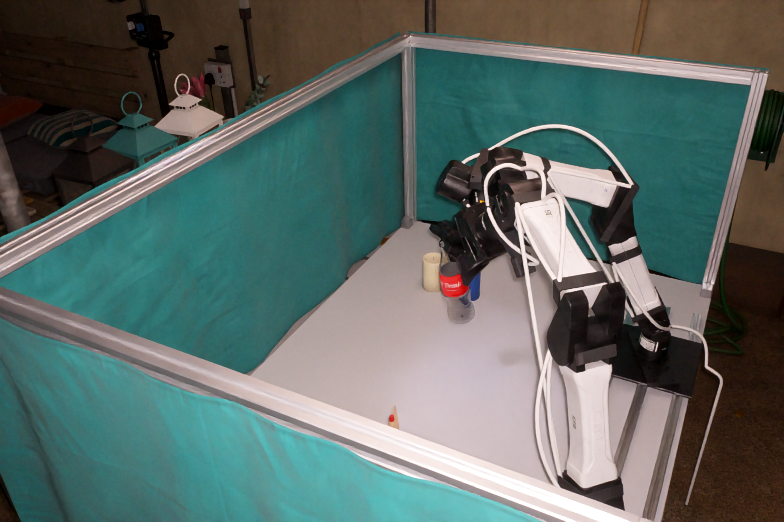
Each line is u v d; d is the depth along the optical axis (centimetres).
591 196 133.5
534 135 187.5
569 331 99.2
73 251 107.8
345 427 64.9
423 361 161.1
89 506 94.7
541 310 176.9
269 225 154.4
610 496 108.0
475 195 135.3
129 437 80.9
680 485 217.1
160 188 122.4
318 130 162.6
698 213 176.8
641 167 179.6
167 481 80.9
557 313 101.6
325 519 70.2
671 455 135.6
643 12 255.6
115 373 75.2
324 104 163.0
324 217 173.5
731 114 162.5
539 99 182.0
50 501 104.4
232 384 71.2
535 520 55.9
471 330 170.5
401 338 168.5
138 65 370.6
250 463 72.1
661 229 184.8
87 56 380.3
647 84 168.6
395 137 200.0
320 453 64.8
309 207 166.7
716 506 210.2
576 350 101.1
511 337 167.9
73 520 99.0
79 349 76.0
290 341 168.4
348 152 180.0
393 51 180.1
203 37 366.2
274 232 157.0
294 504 70.9
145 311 126.3
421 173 210.7
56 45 387.9
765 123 230.0
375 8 311.7
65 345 76.7
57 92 407.0
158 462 80.1
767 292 288.3
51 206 292.8
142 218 119.7
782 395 249.9
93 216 105.8
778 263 280.5
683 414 144.9
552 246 104.8
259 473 71.8
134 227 118.9
